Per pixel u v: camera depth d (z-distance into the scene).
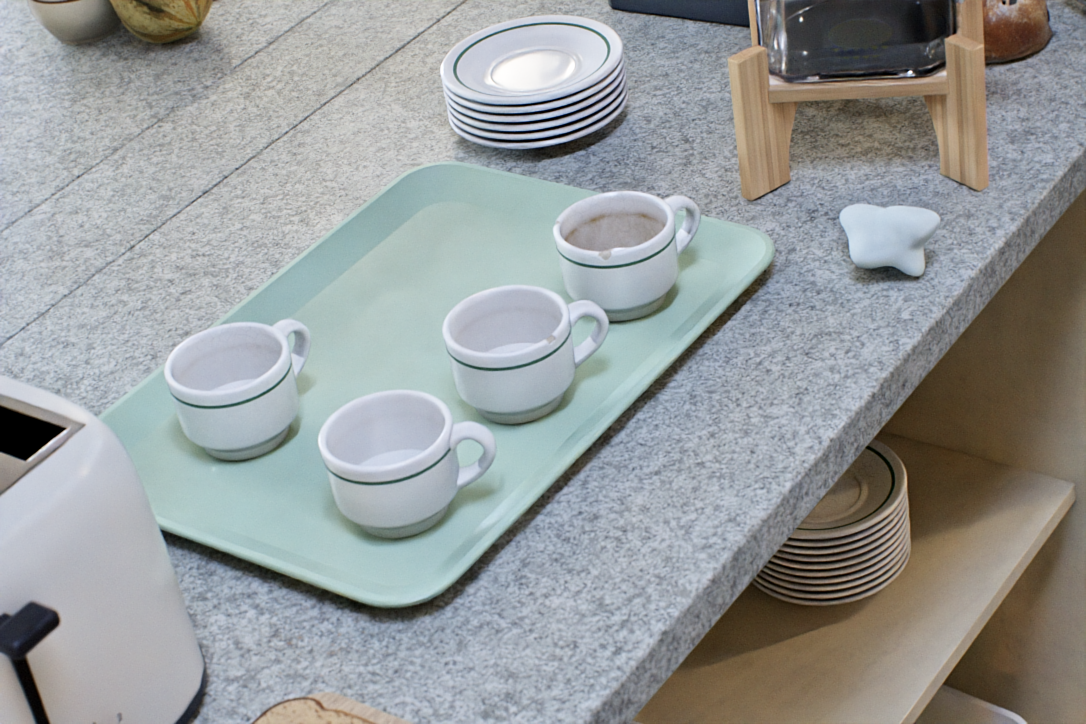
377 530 1.423
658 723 1.843
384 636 1.355
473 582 1.385
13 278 1.766
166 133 1.931
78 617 1.207
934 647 1.870
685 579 1.360
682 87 1.868
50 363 1.657
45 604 1.185
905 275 1.594
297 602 1.392
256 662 1.352
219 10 2.122
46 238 1.811
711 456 1.455
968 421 2.052
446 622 1.358
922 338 1.535
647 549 1.388
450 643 1.342
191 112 1.956
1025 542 1.961
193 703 1.309
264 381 1.480
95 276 1.751
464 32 2.009
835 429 1.460
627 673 1.302
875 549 1.889
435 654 1.336
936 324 1.549
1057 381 1.968
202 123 1.936
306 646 1.357
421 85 1.936
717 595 1.371
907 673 1.849
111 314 1.701
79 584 1.203
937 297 1.566
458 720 1.287
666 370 1.540
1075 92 1.773
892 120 1.776
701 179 1.741
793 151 1.757
